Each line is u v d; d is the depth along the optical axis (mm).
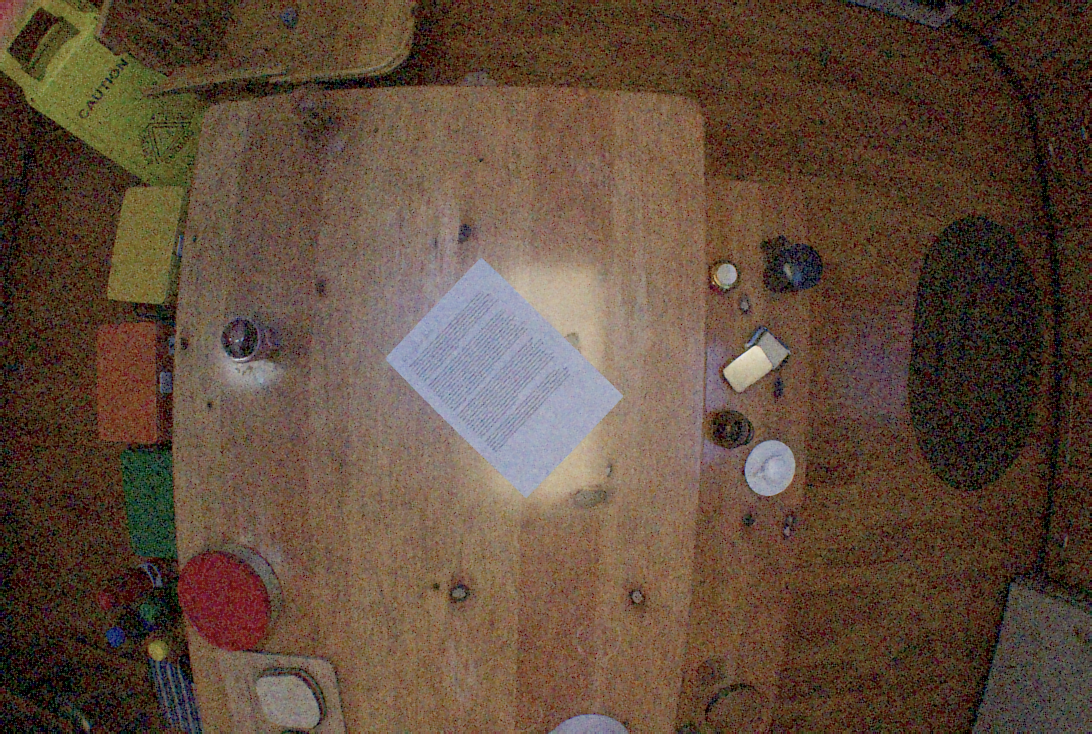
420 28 1714
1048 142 1511
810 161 1704
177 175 1454
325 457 935
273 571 927
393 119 948
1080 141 1361
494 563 931
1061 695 1177
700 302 941
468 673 926
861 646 1667
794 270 1085
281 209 945
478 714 924
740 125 1706
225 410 937
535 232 944
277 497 933
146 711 1531
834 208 1701
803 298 1242
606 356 939
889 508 1678
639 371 938
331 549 931
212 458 935
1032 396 1680
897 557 1674
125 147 1236
